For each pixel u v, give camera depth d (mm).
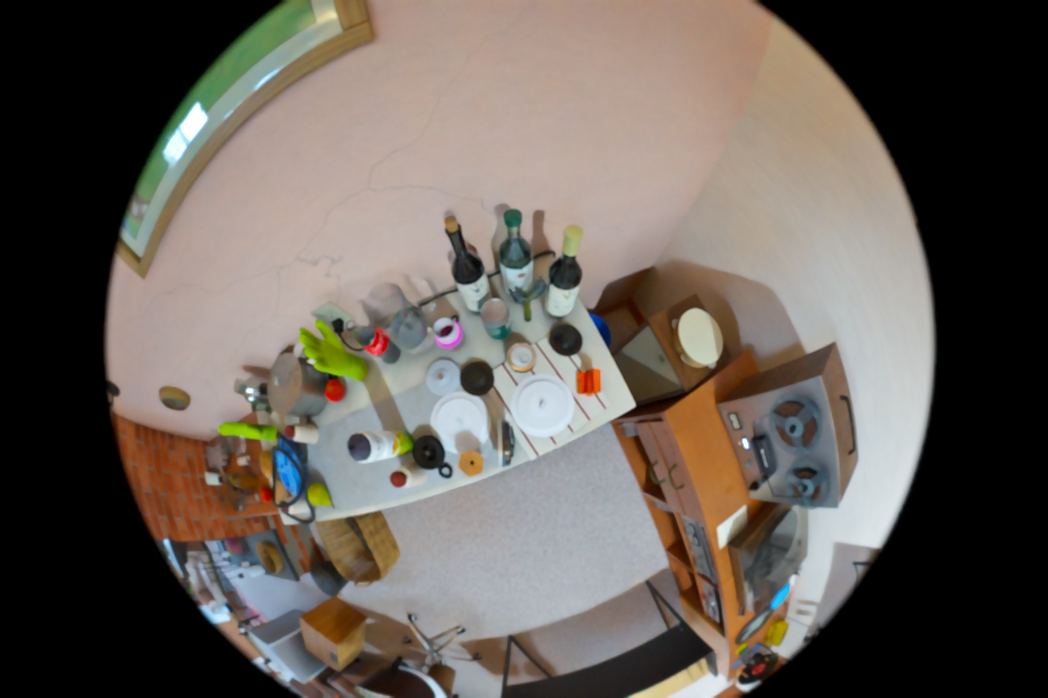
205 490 450
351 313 616
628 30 174
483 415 608
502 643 927
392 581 1098
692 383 735
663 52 213
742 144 432
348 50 115
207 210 148
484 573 1150
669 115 383
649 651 455
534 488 1327
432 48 171
